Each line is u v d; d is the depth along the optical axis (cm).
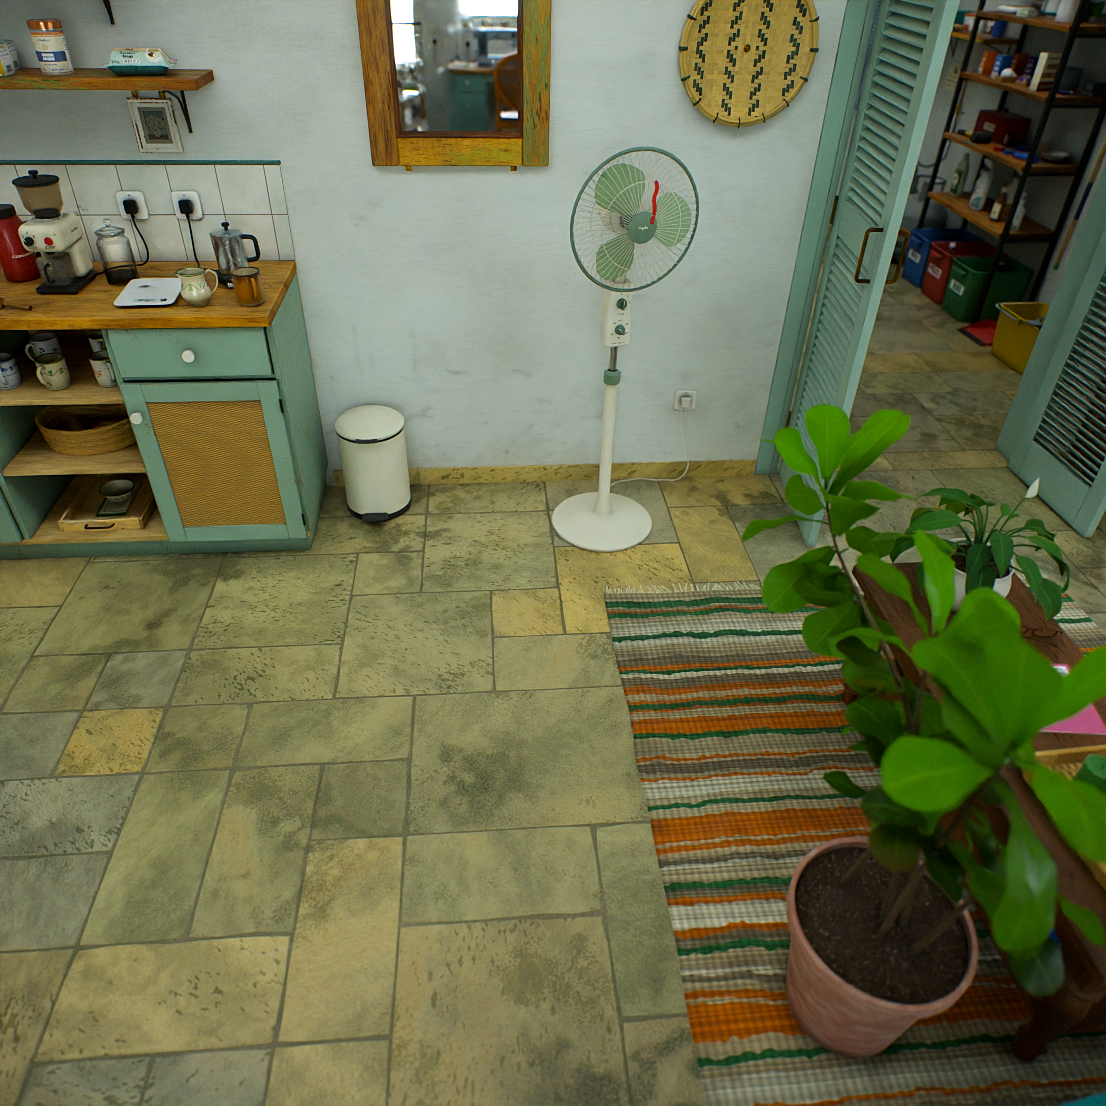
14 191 259.2
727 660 256.8
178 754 224.7
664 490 334.8
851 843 169.0
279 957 181.3
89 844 202.5
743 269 293.5
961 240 538.1
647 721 235.9
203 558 294.1
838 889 161.7
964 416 391.0
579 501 321.1
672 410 325.2
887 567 135.8
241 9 236.5
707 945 184.4
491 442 327.5
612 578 288.9
